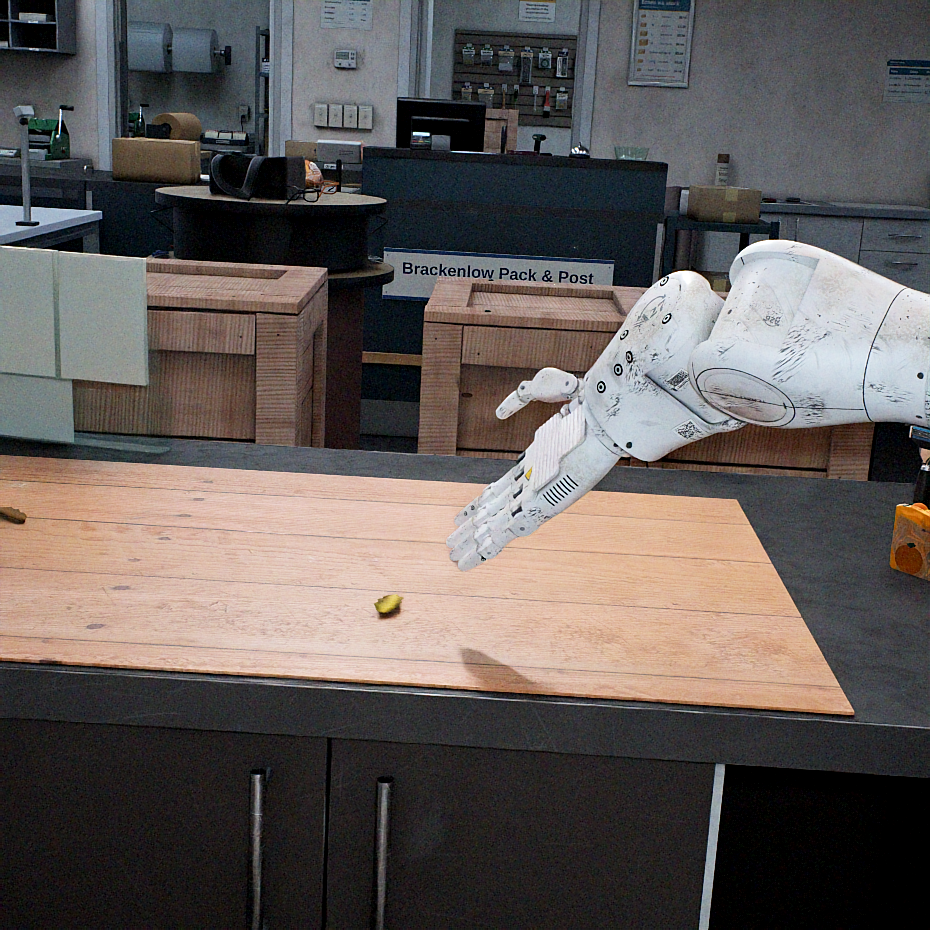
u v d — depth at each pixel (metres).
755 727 0.981
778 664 1.067
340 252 3.866
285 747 1.035
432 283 5.422
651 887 1.052
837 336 0.820
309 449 1.656
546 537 1.353
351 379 4.033
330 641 1.064
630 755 0.991
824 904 1.772
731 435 2.394
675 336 0.895
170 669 1.000
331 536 1.320
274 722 0.995
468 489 1.508
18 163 7.204
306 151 7.338
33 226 4.596
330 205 3.745
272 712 0.993
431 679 1.004
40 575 1.174
